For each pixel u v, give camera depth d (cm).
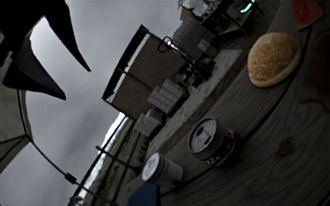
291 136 7.1
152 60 324.6
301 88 7.6
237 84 22.3
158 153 20.8
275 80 11.8
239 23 163.0
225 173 12.8
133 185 37.5
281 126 9.0
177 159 26.1
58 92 9.4
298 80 8.4
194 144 15.6
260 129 11.9
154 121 322.7
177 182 18.2
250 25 169.7
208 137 13.6
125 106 384.4
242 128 15.2
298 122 6.8
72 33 7.1
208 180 14.4
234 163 12.6
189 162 21.6
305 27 6.8
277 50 10.4
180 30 289.3
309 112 5.7
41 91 7.3
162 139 264.8
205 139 13.8
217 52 264.4
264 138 10.6
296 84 8.6
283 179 5.2
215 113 24.3
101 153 241.4
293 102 8.4
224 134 12.6
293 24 9.9
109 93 432.4
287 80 10.4
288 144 7.0
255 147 11.2
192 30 286.2
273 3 104.9
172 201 16.8
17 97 56.2
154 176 17.0
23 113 69.2
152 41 305.2
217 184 12.5
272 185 5.9
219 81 185.5
